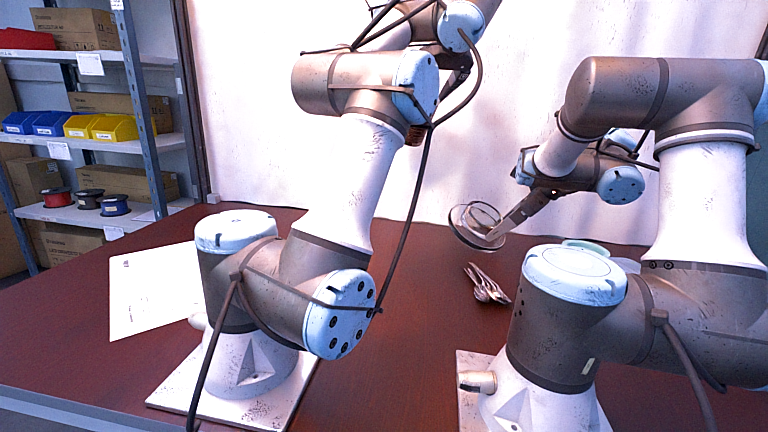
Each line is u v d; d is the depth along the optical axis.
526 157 0.562
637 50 0.773
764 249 1.561
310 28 0.876
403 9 0.491
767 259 1.573
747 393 0.455
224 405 0.393
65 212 1.597
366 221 0.341
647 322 0.295
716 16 0.726
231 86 0.981
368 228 0.347
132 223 1.510
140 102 1.253
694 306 0.294
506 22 0.797
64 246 1.677
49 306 0.563
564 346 0.315
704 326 0.286
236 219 0.394
